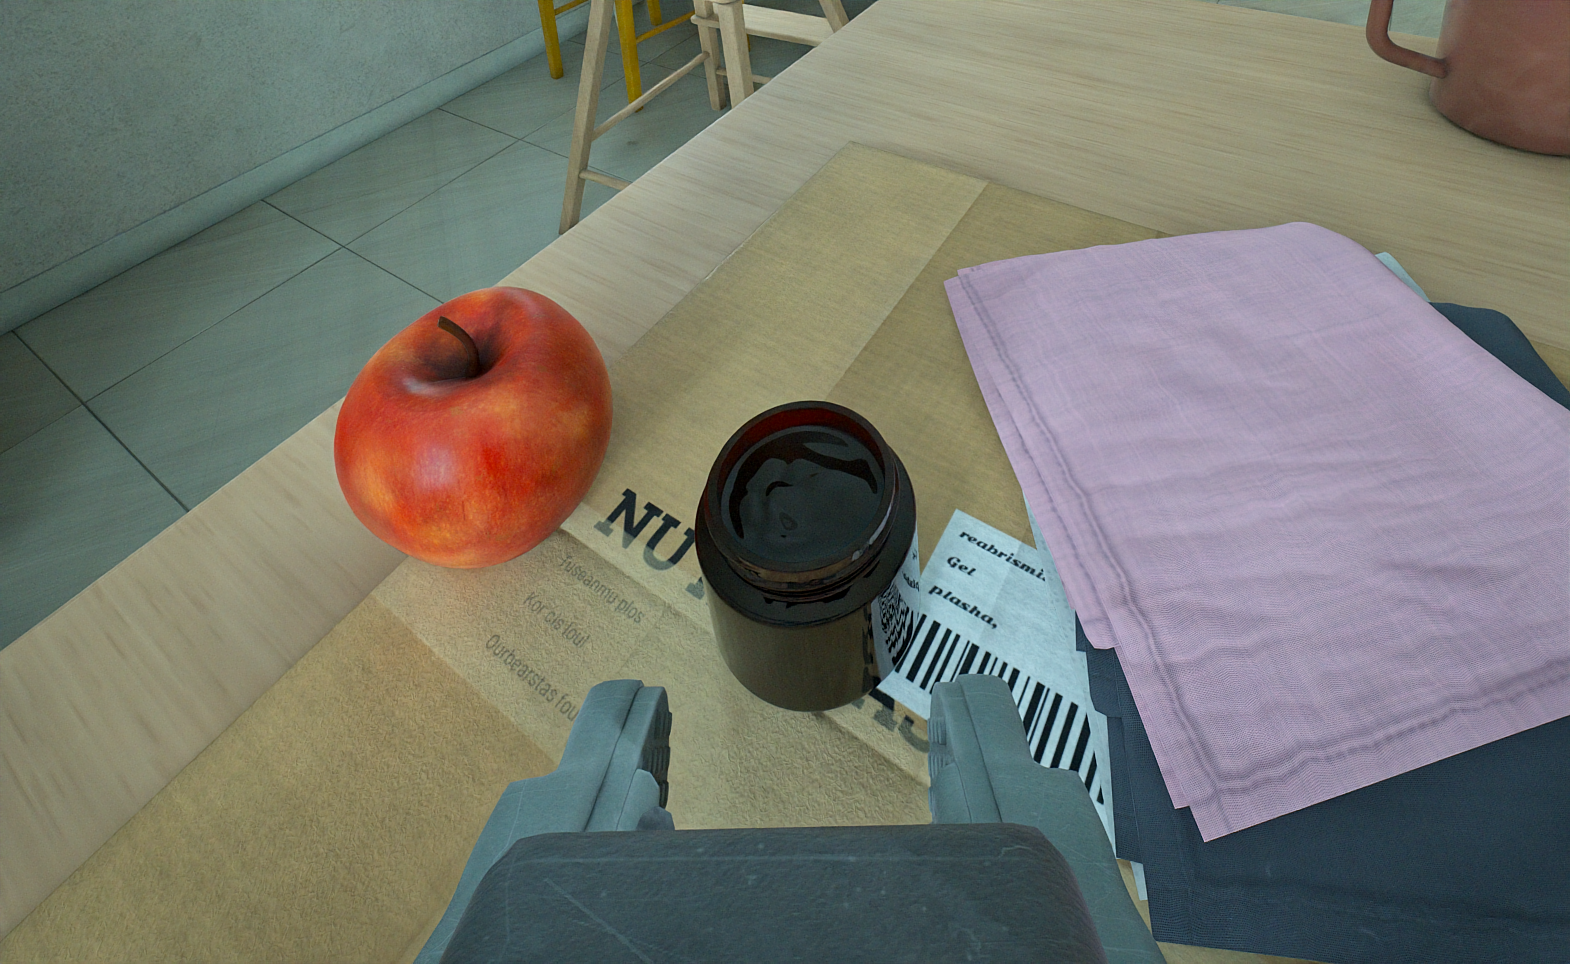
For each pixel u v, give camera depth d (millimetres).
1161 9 548
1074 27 532
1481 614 203
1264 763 182
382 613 229
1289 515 225
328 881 180
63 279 1685
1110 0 565
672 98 2288
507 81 2437
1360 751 183
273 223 1890
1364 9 2512
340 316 1611
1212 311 291
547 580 235
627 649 217
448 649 220
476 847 88
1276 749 184
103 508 1271
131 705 216
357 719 207
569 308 336
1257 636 202
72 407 1450
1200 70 474
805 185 393
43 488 1309
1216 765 182
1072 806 94
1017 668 208
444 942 76
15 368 1541
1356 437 245
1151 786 182
